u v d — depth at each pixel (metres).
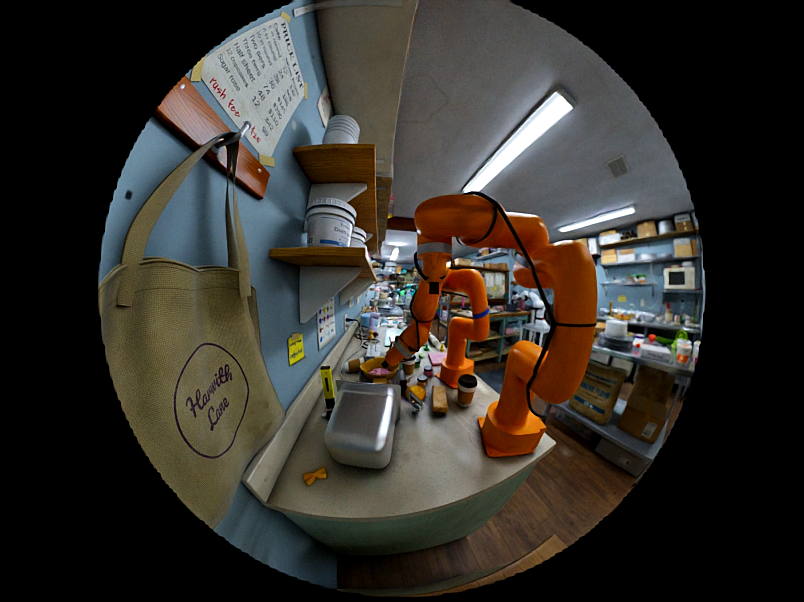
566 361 0.127
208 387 0.079
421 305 0.419
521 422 0.213
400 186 1.409
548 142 0.558
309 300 0.375
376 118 0.416
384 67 0.212
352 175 0.354
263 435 0.133
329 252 0.258
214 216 0.108
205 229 0.098
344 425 0.214
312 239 0.284
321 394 0.422
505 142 0.685
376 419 0.234
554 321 0.145
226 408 0.096
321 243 0.285
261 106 0.103
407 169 1.148
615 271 1.222
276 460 0.145
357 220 0.660
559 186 0.921
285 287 0.305
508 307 2.227
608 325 0.507
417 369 0.648
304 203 0.351
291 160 0.243
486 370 1.913
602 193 0.704
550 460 0.452
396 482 0.172
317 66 0.155
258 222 0.196
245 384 0.135
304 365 0.376
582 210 1.101
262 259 0.221
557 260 0.148
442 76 0.362
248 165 0.131
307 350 0.407
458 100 0.486
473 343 2.798
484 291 0.417
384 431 0.213
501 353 2.081
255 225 0.190
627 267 1.006
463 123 0.636
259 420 0.136
